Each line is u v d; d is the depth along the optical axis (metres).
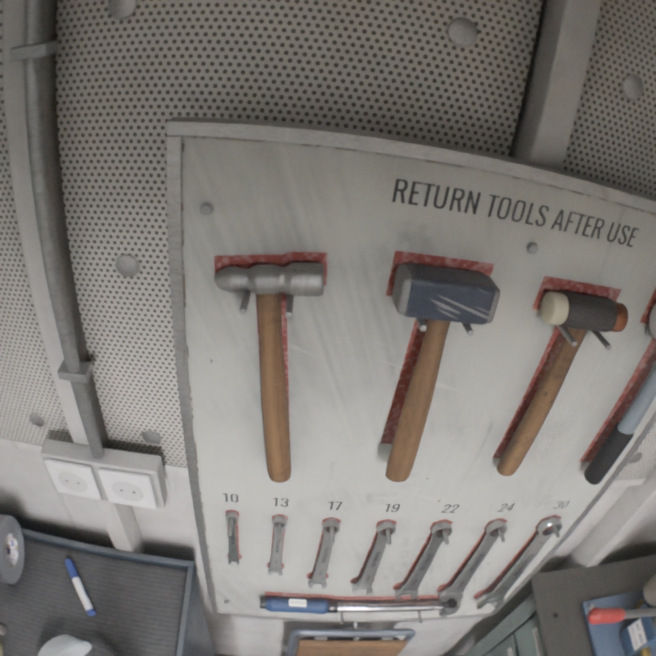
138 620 0.812
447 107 0.464
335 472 0.690
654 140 0.468
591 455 0.693
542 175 0.429
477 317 0.472
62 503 0.942
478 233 0.472
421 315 0.469
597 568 1.029
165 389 0.692
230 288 0.468
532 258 0.488
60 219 0.529
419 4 0.398
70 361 0.575
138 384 0.686
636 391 0.612
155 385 0.687
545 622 0.914
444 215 0.461
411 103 0.463
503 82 0.444
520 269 0.496
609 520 0.984
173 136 0.406
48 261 0.488
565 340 0.522
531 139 0.453
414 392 0.530
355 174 0.436
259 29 0.414
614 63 0.418
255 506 0.742
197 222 0.461
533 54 0.435
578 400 0.617
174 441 0.760
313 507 0.744
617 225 0.461
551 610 0.939
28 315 0.609
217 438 0.645
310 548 0.825
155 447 0.770
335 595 0.956
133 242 0.552
